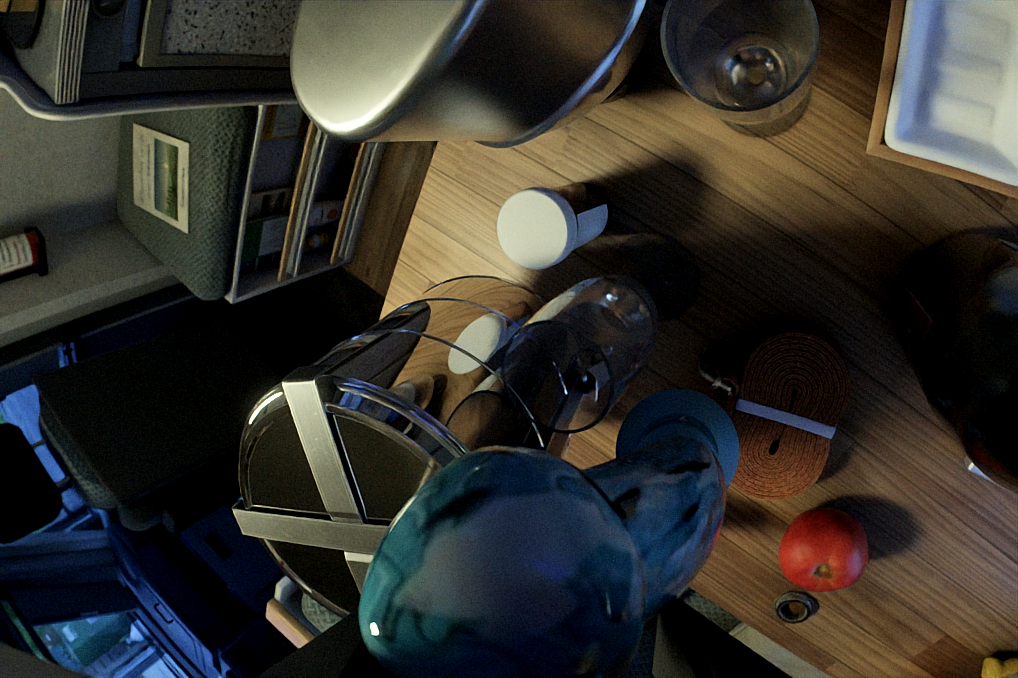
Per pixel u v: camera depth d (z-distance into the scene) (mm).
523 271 406
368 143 1388
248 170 1052
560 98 238
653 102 320
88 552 1639
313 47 167
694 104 309
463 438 192
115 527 1642
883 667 374
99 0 530
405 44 152
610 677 64
